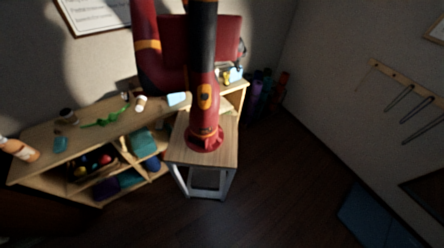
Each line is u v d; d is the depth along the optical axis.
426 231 1.068
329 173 1.616
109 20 0.641
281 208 1.323
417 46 0.788
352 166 1.587
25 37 0.476
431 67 0.767
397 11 0.798
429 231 1.047
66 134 0.694
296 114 2.063
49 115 0.725
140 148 0.976
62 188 0.769
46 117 0.719
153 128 1.234
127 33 0.745
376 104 1.163
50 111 0.717
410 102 0.939
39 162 0.569
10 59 0.482
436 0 0.630
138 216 1.125
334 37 1.237
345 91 1.370
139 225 1.081
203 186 1.159
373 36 0.982
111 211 1.106
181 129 0.788
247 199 1.359
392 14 0.827
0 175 0.567
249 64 1.637
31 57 0.528
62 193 0.751
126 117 0.831
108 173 0.925
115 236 0.992
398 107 1.022
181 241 1.058
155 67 0.478
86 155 0.899
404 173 1.124
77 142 0.675
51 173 0.734
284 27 1.523
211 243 1.077
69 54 0.624
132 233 1.032
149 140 1.025
